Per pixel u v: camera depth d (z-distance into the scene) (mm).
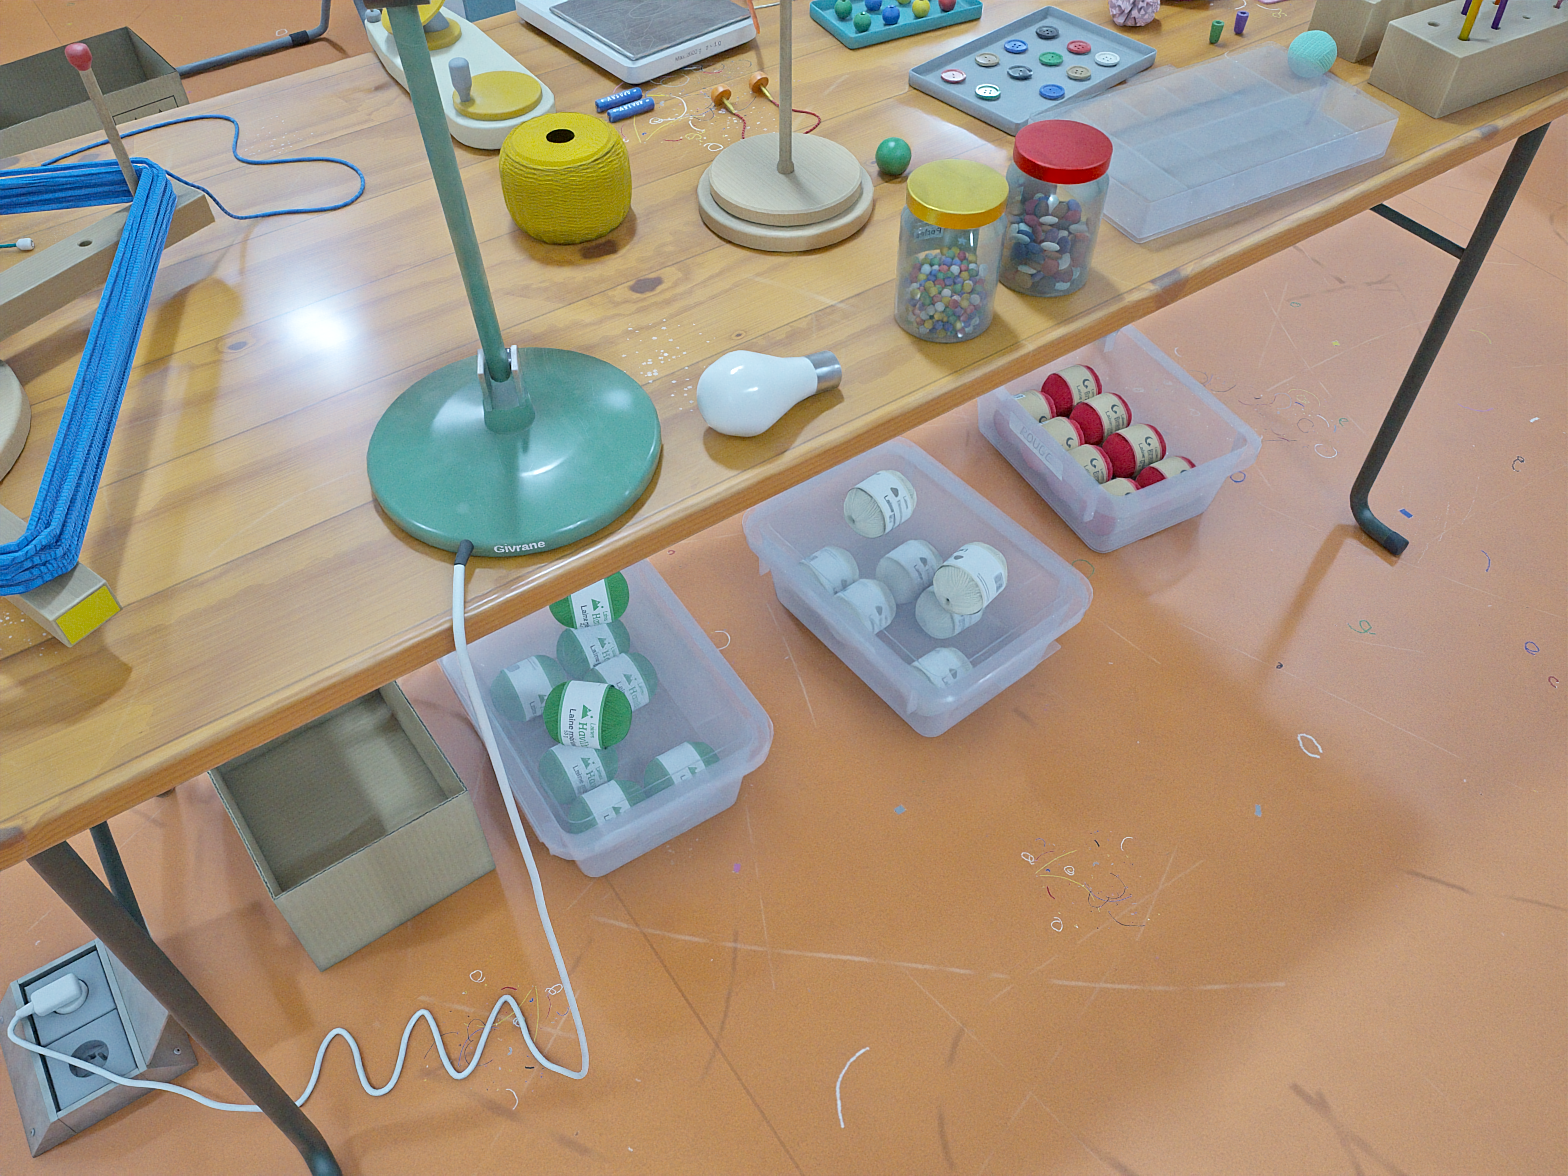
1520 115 1081
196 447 803
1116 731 1570
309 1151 1196
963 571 1462
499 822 1488
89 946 1336
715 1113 1263
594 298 907
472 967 1368
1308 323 2123
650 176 1017
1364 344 2084
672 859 1455
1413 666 1635
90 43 2432
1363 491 1761
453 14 1164
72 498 669
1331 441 1925
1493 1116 1255
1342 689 1611
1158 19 1202
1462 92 1067
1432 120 1073
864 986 1351
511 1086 1282
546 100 1053
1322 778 1522
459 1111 1266
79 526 667
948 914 1407
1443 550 1772
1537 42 1076
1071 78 1117
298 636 699
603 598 1454
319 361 861
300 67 2758
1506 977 1352
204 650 692
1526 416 1962
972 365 853
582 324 886
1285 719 1580
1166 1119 1256
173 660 688
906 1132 1250
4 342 878
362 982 1357
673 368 853
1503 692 1606
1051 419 1860
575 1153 1238
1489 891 1420
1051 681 1622
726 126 1069
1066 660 1645
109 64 2477
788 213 928
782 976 1359
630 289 914
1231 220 970
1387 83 1100
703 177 985
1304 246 2275
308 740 1562
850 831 1478
